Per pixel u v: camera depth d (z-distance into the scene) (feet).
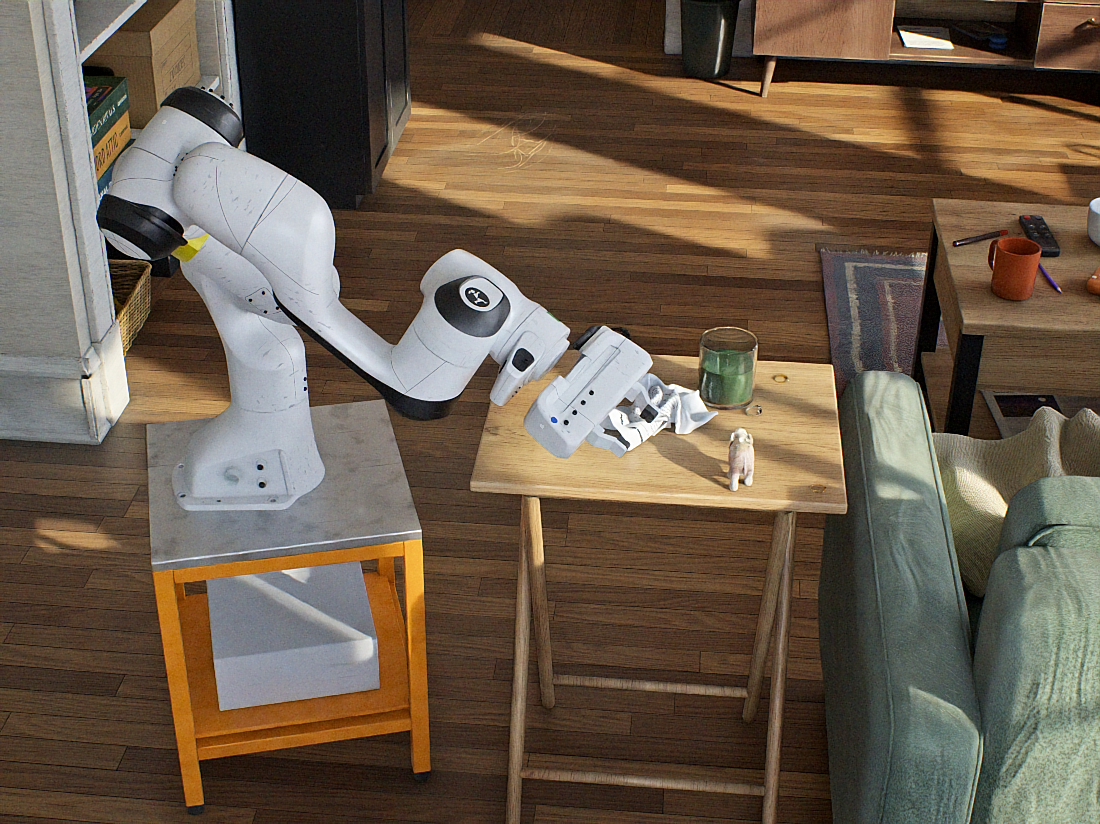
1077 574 5.846
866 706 6.372
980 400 11.171
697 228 14.339
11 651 9.298
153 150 6.306
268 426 7.689
